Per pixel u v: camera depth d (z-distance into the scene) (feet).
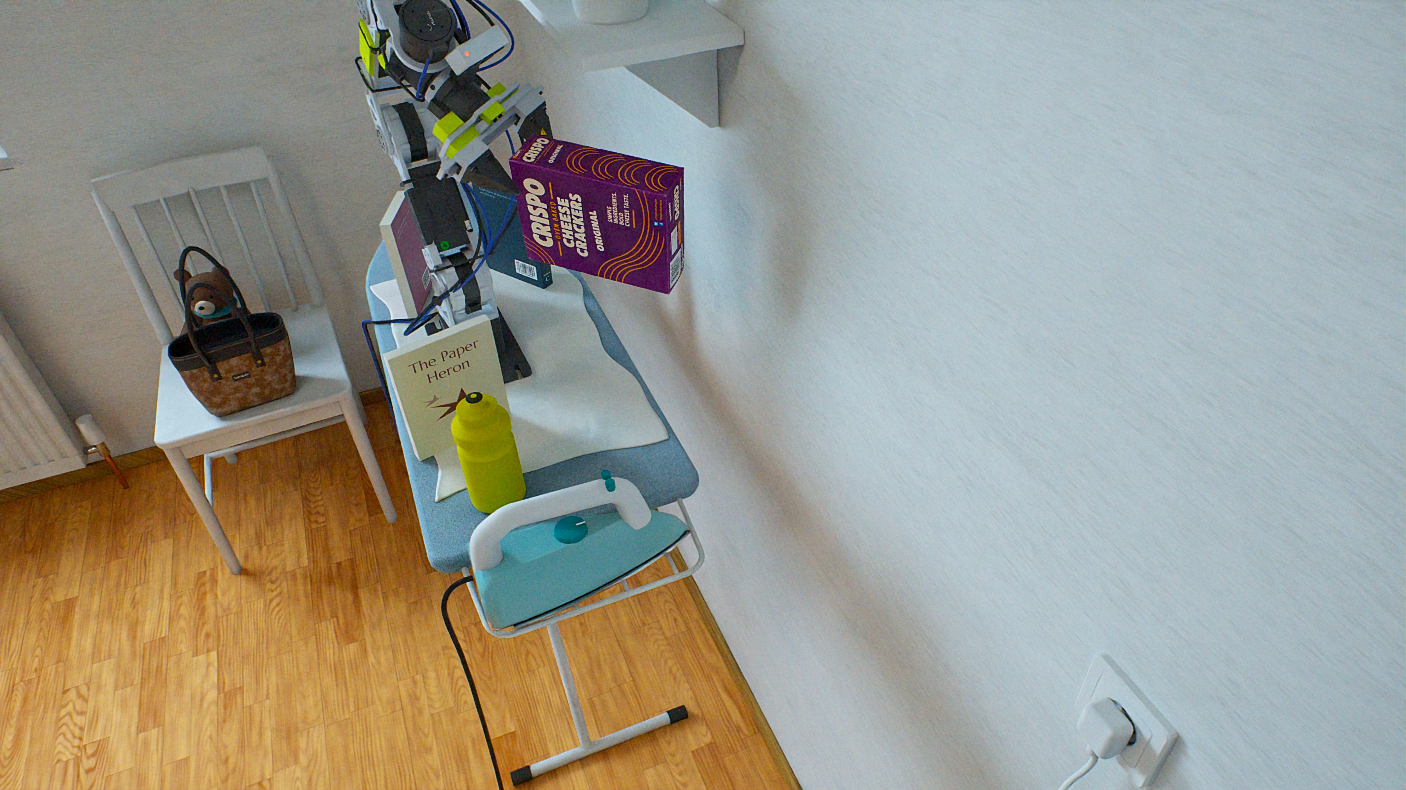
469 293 4.504
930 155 2.599
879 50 2.695
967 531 2.983
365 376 9.005
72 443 7.814
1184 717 2.244
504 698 6.565
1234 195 1.714
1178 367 1.956
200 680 6.772
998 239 2.414
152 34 6.654
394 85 4.437
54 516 8.131
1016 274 2.383
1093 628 2.490
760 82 3.523
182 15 6.656
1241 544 1.928
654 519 3.794
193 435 6.642
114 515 8.114
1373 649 1.702
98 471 8.456
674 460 4.243
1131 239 1.982
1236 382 1.826
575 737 6.311
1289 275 1.653
